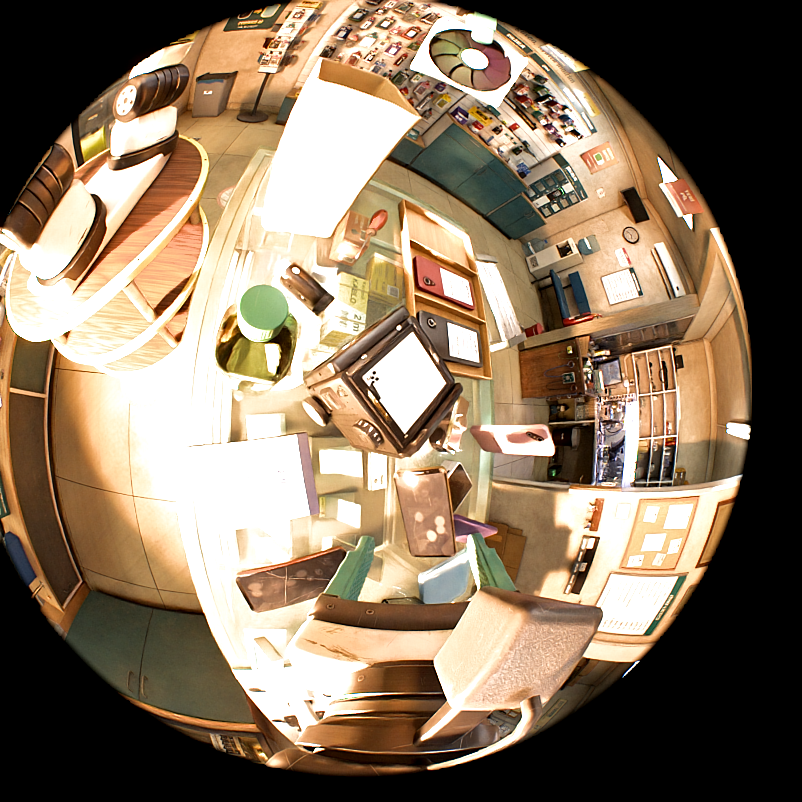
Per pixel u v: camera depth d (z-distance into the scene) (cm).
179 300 44.3
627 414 183.7
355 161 18.7
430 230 44.2
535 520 111.5
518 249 303.6
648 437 140.6
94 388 70.6
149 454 83.6
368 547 17.5
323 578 25.4
